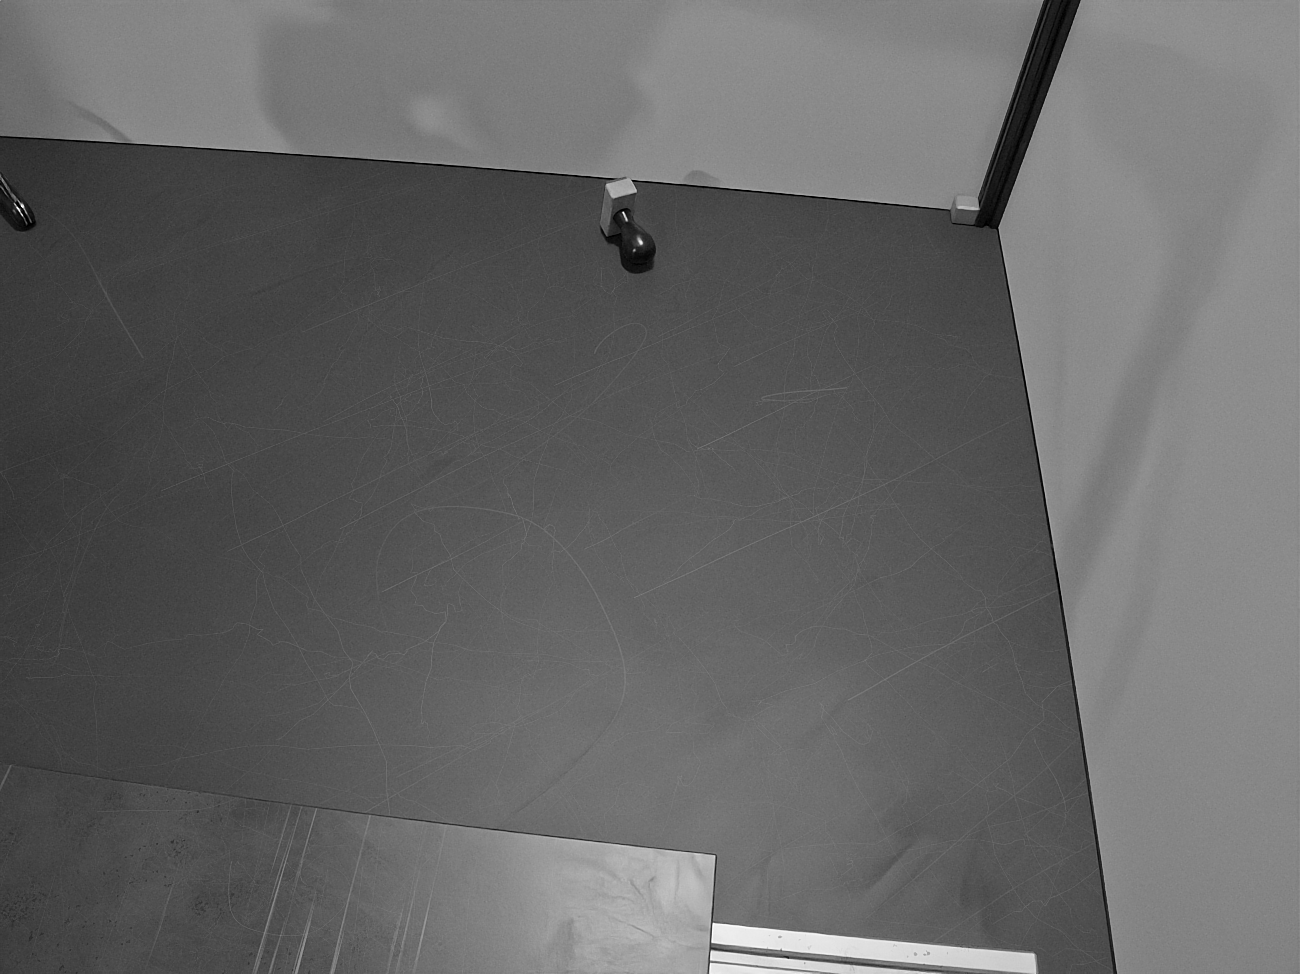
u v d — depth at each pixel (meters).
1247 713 0.399
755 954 0.464
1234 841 0.397
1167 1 0.533
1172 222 0.510
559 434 0.684
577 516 0.644
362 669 0.574
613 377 0.718
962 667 0.587
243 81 0.814
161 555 0.616
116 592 0.599
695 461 0.674
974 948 0.463
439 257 0.791
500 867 0.474
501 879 0.471
